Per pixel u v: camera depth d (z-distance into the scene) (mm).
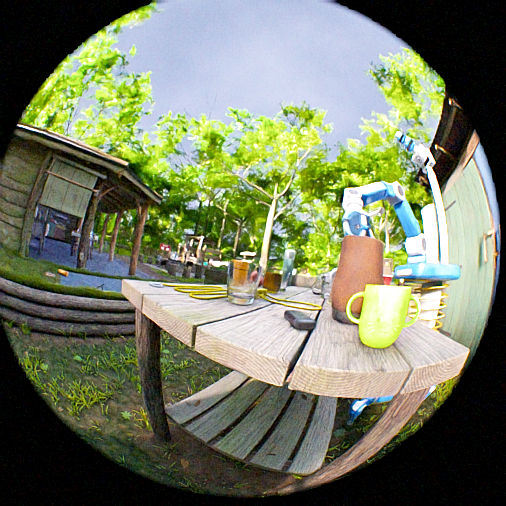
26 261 508
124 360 739
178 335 214
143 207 4184
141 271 5193
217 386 552
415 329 159
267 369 145
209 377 895
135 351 887
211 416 345
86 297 852
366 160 8569
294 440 222
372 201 540
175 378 779
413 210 9926
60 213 4796
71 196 1679
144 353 309
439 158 684
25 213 760
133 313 1184
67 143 1224
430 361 52
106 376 486
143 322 323
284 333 222
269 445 210
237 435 260
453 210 659
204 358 1156
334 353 148
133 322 1161
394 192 535
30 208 863
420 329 150
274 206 12941
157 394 298
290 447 189
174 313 230
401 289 133
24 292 270
